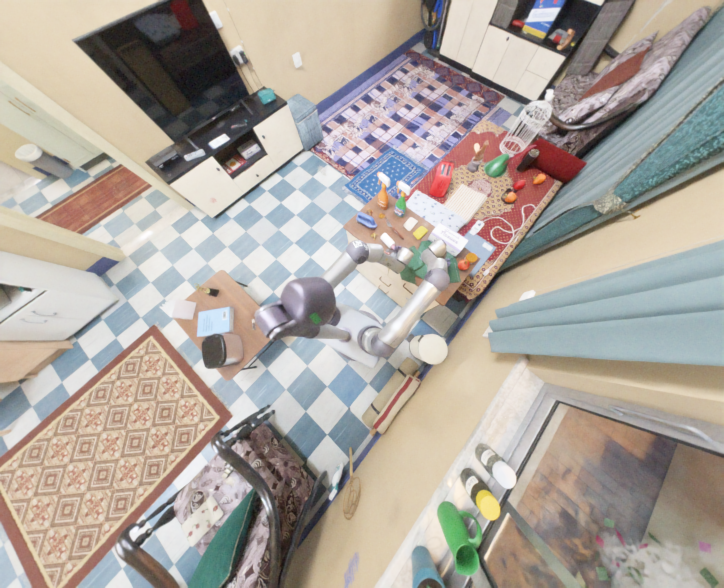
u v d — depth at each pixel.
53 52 1.090
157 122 1.430
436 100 2.574
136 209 2.099
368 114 2.502
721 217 0.524
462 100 2.574
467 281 1.418
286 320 0.245
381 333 0.696
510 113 2.493
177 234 2.009
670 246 0.587
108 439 1.491
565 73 2.180
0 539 1.329
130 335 1.718
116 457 1.458
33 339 1.502
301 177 2.217
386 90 2.633
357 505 0.989
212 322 1.372
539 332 0.557
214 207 1.941
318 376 1.617
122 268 1.902
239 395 1.578
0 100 1.664
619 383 0.450
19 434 1.505
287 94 2.090
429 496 0.670
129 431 1.506
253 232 2.013
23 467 1.442
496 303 1.372
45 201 2.133
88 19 1.103
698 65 1.191
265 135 1.867
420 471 0.796
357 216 1.137
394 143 2.356
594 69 2.218
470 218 1.535
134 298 1.814
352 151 2.321
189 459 1.452
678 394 0.364
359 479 1.122
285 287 0.242
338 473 1.329
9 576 1.276
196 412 1.542
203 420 1.526
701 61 1.179
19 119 1.772
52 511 1.369
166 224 2.039
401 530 0.666
